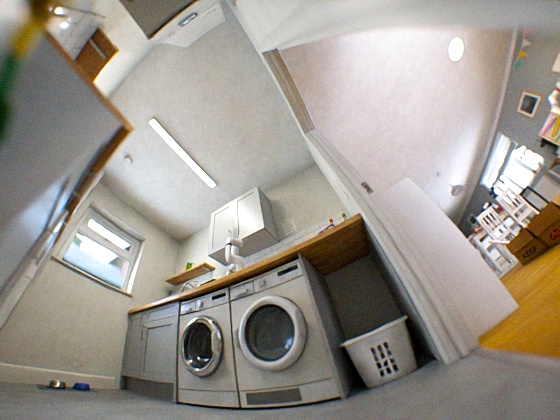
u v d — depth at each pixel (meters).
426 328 0.568
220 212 2.395
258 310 1.026
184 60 1.425
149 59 1.309
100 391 0.728
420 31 1.476
